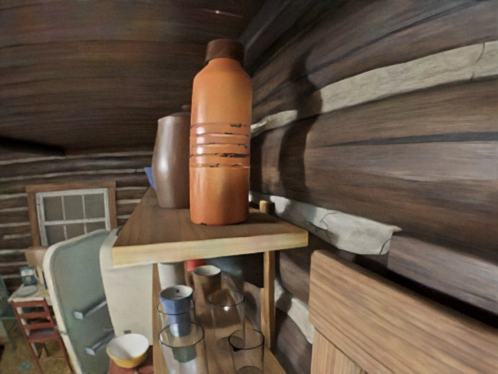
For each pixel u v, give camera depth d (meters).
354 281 0.248
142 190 3.002
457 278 0.205
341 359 0.274
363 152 0.284
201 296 0.676
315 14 0.386
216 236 0.302
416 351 0.184
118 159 2.766
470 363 0.143
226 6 0.385
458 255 0.204
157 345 0.489
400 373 0.197
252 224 0.377
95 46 0.440
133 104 1.015
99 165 2.654
